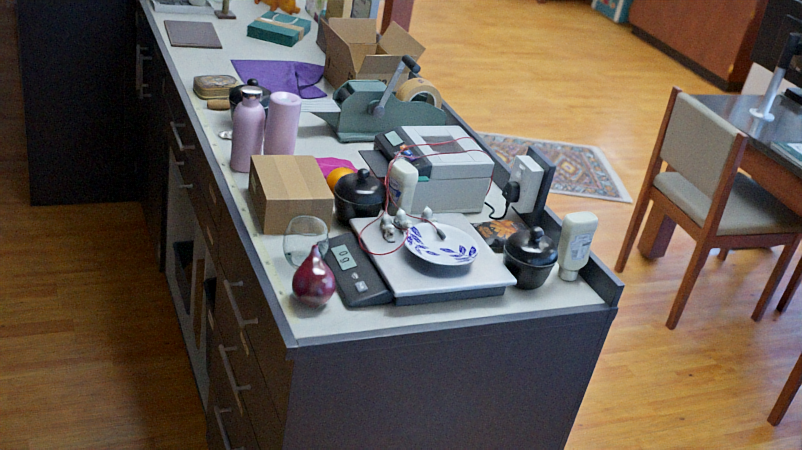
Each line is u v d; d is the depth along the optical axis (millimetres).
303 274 1518
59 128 3149
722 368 3159
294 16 2928
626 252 3557
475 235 1774
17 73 4255
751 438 2850
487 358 1666
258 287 1599
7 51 4457
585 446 2680
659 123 5200
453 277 1626
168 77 2372
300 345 1461
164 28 2620
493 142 4521
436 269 1639
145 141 3005
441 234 1705
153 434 2419
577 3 7301
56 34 2962
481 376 1690
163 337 2774
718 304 3537
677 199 3251
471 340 1619
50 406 2441
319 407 1564
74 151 3219
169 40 2535
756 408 2992
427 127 1998
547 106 5120
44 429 2366
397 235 1721
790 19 3251
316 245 1547
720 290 3636
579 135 4822
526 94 5231
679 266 3750
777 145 3066
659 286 3578
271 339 1602
